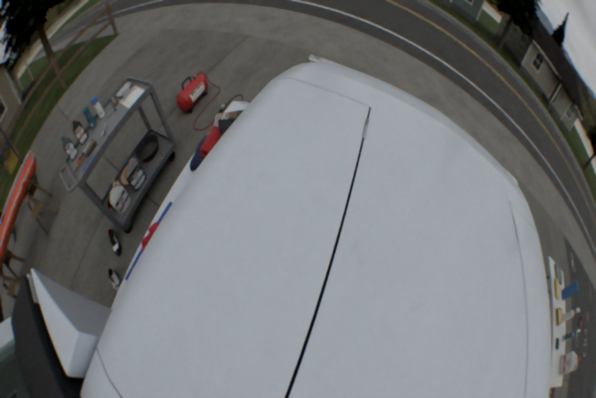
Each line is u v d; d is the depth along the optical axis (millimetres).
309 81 611
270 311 283
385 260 332
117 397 177
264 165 421
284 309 286
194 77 2354
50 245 1444
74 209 1727
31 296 171
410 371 241
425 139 517
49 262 1348
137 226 1751
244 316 277
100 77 3136
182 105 2287
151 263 306
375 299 299
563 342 594
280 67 2971
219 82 2758
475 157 531
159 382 210
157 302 269
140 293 273
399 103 600
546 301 298
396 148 480
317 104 545
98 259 1537
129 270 643
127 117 1298
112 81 2972
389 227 365
